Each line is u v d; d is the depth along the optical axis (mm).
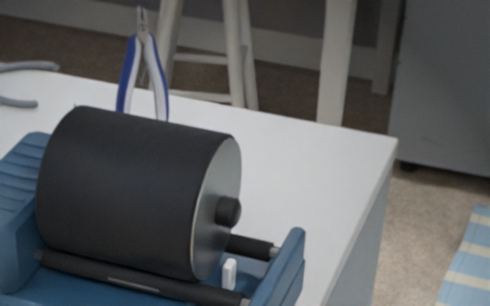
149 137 775
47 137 899
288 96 2784
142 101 1168
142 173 762
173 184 755
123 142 775
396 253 2258
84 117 795
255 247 845
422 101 2348
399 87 2349
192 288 803
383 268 2218
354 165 1070
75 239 797
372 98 2780
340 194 1029
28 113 1145
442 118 2354
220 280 851
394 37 2698
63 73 2873
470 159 2385
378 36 2711
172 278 810
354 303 1091
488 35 2215
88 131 784
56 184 780
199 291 801
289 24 2861
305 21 2840
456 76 2289
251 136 1112
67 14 3078
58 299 831
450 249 2271
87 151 776
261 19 2882
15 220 807
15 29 3079
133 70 1069
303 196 1026
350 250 986
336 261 946
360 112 2722
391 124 2406
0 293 836
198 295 801
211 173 763
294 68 2906
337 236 976
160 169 760
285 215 1001
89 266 825
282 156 1082
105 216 773
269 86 2826
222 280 831
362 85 2834
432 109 2350
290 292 853
